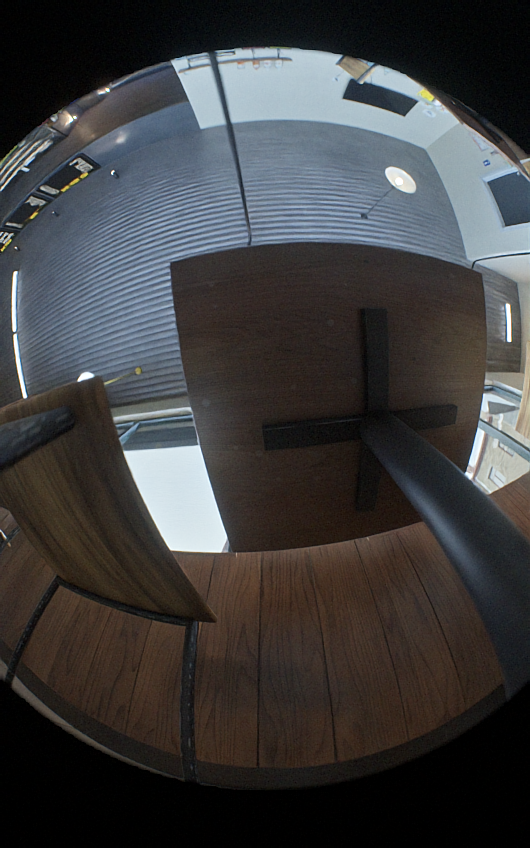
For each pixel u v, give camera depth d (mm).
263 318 370
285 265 336
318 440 425
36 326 2214
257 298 358
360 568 513
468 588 107
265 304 361
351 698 176
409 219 1819
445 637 231
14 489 188
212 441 450
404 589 409
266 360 396
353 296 353
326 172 1640
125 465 169
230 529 537
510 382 1929
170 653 304
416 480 231
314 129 1260
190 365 397
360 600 420
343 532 546
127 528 190
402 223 1865
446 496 180
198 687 226
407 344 380
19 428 84
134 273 2127
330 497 501
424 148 1066
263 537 547
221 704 188
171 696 187
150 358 2517
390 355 389
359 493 484
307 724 130
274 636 365
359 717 120
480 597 87
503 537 100
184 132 1195
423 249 1975
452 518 160
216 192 1781
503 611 55
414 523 551
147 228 1911
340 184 1719
